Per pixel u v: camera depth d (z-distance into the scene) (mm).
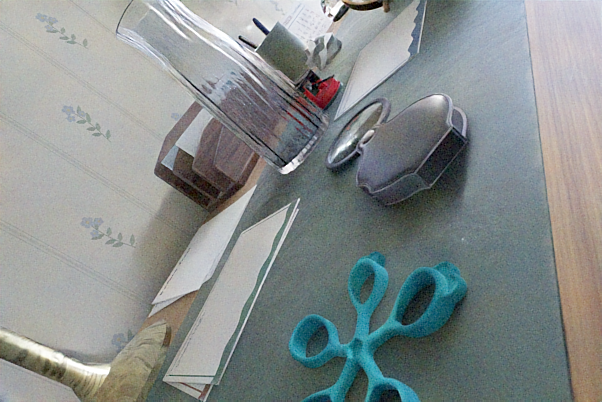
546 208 126
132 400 323
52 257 540
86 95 655
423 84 266
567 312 102
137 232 622
